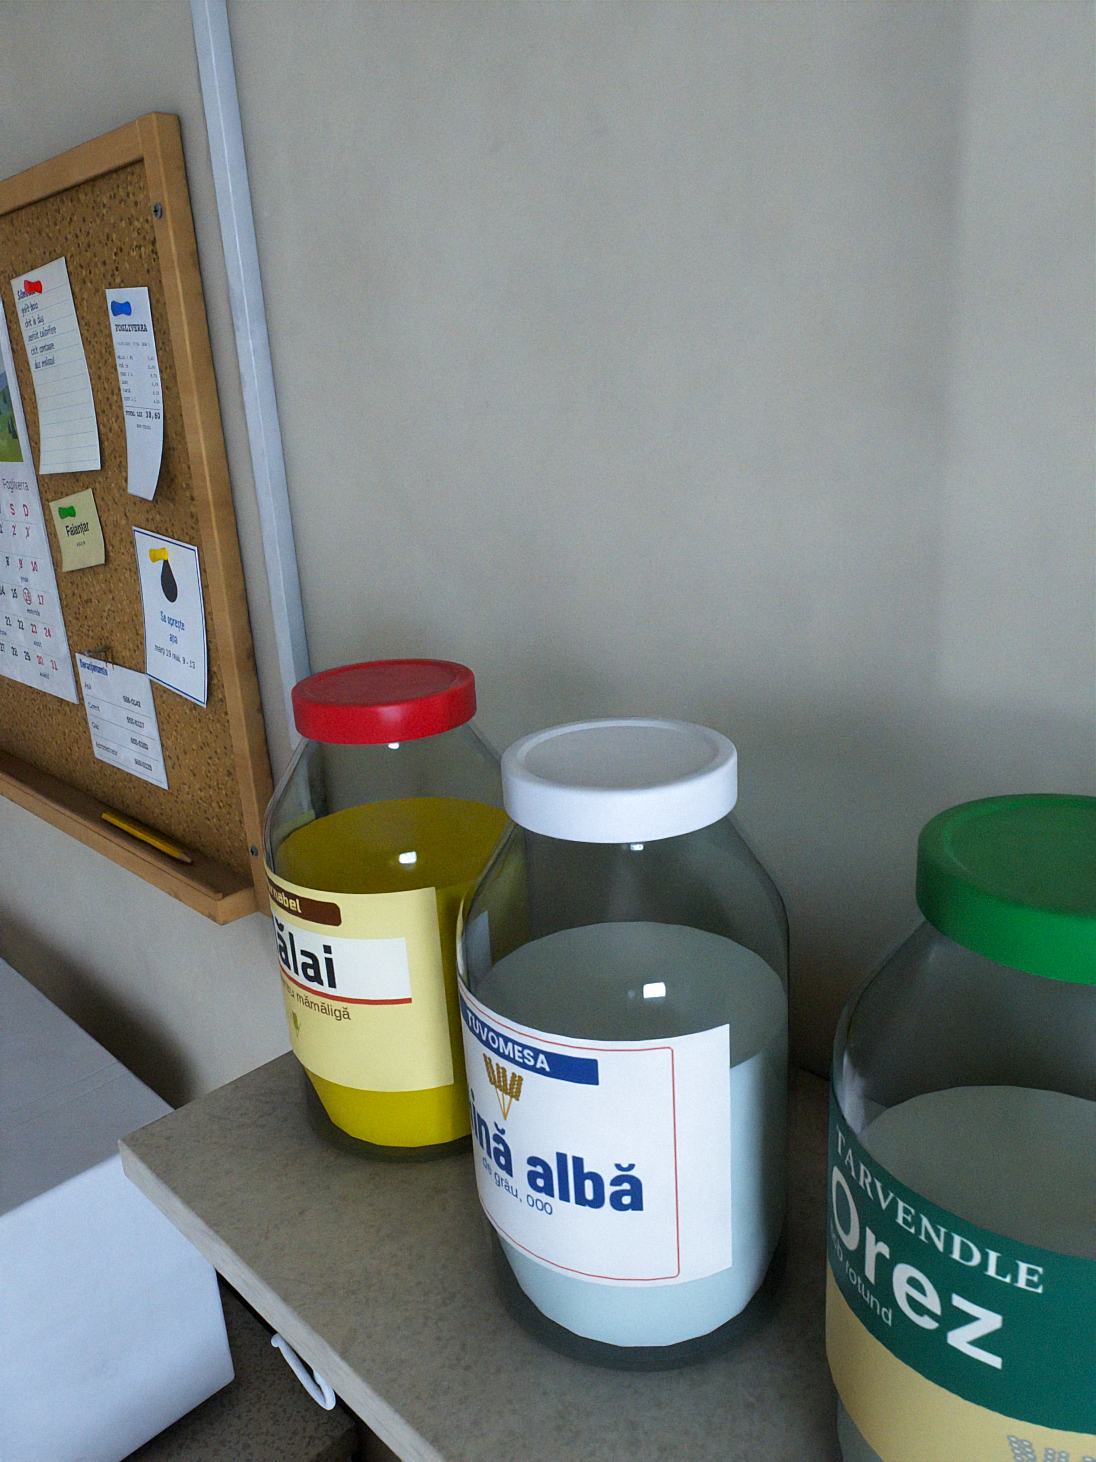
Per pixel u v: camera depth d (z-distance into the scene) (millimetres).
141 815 895
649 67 402
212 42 568
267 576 684
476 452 520
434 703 394
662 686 474
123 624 826
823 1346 336
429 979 400
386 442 566
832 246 370
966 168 334
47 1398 802
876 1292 252
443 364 521
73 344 766
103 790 941
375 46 500
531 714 539
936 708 385
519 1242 331
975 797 383
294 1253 385
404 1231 392
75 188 709
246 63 570
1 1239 757
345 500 605
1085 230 315
